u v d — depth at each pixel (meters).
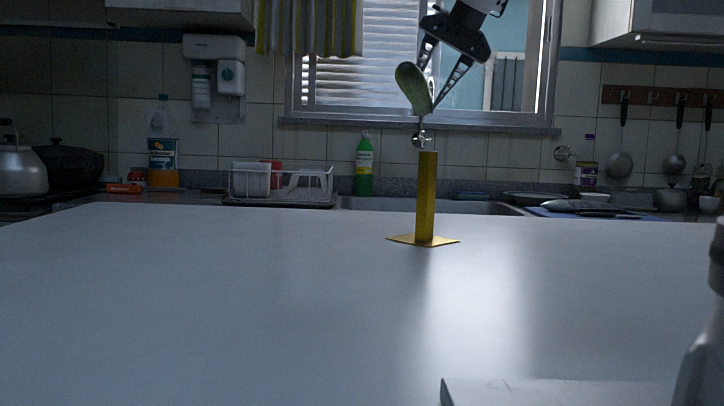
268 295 0.628
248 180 1.567
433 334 0.525
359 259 0.830
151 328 0.511
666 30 1.674
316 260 0.812
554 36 1.986
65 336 0.483
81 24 1.871
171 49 1.943
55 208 1.461
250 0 1.779
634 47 1.935
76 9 1.918
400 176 2.019
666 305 0.653
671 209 1.853
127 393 0.385
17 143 1.476
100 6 1.919
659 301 0.669
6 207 1.497
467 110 2.019
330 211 1.334
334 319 0.556
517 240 1.044
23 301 0.573
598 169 2.032
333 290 0.659
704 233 1.226
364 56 2.016
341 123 1.959
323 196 1.678
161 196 1.715
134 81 1.954
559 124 2.008
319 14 1.827
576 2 1.954
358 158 1.923
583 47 1.976
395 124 1.964
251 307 0.583
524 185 2.018
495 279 0.743
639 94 1.989
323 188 1.688
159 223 1.071
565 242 1.044
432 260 0.843
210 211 1.255
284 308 0.584
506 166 2.023
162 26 1.900
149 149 1.851
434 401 0.391
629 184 2.042
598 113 2.006
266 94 1.970
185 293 0.623
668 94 1.991
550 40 1.994
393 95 2.043
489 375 0.438
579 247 0.999
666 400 0.370
